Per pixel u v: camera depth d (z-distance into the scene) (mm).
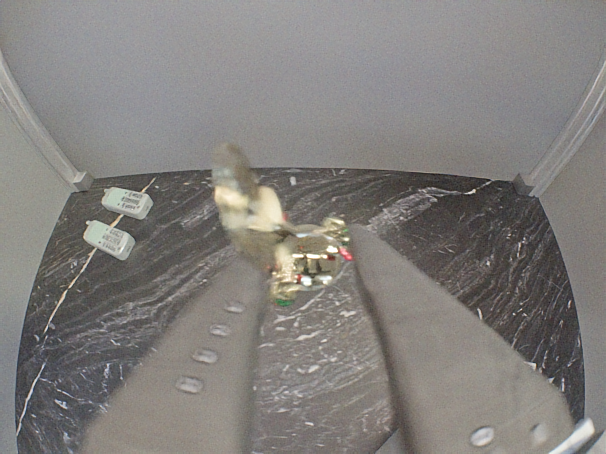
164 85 316
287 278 74
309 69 306
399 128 382
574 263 312
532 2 146
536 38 189
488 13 190
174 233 407
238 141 422
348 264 371
